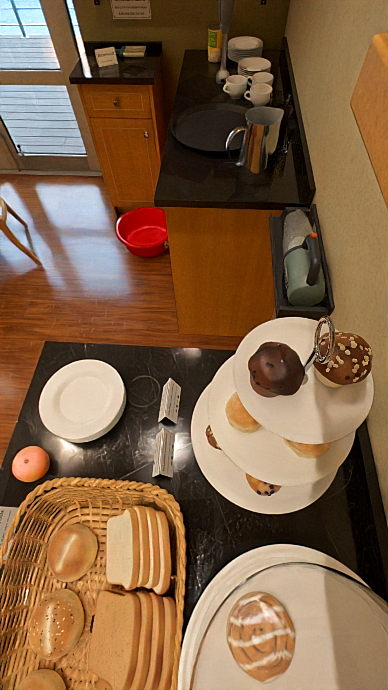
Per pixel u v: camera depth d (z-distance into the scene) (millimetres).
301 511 574
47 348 754
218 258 1297
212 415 495
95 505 580
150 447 635
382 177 123
